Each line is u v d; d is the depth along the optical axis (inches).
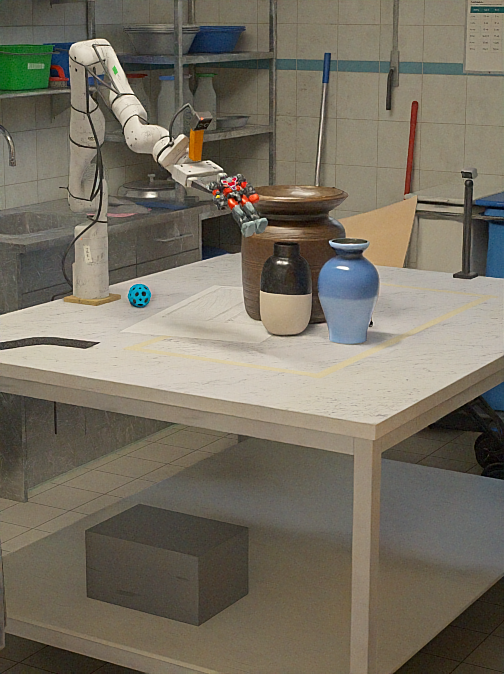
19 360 134.52
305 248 147.10
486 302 161.01
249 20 253.42
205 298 162.63
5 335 144.52
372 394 123.26
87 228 157.32
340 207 251.47
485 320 151.94
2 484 199.29
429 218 225.85
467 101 235.91
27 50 208.24
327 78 246.32
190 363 133.60
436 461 216.35
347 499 172.35
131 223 209.22
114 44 240.12
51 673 147.91
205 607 137.87
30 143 224.43
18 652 152.65
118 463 214.99
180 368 131.77
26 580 148.04
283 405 119.83
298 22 248.66
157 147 139.80
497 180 235.93
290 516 166.62
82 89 148.49
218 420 122.77
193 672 129.54
